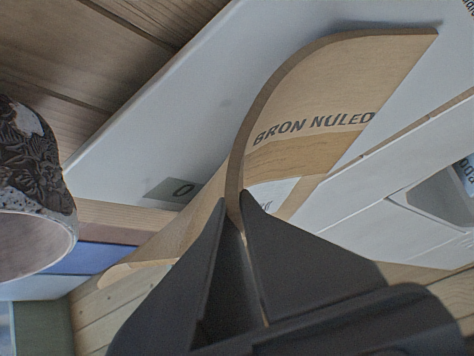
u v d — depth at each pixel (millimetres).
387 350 61
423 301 69
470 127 368
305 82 202
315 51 179
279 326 74
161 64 204
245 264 140
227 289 110
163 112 204
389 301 70
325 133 256
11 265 198
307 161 281
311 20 180
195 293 95
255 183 282
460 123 355
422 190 606
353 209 463
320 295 78
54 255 193
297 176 295
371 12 186
